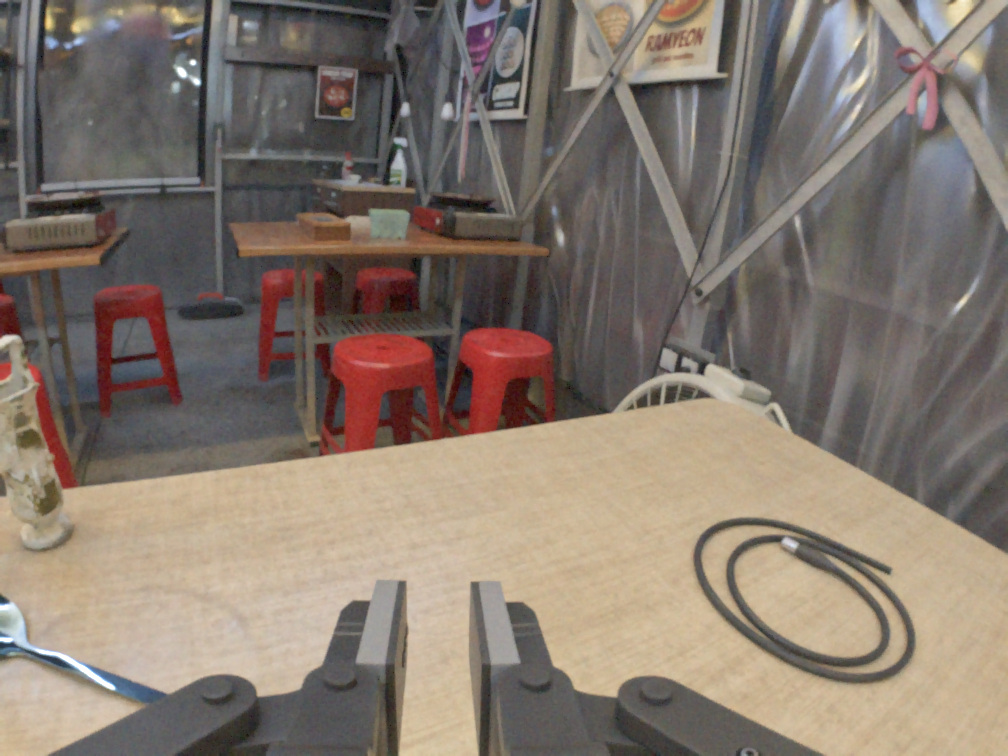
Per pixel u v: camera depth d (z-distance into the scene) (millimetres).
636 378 2990
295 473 429
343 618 107
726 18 2667
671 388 1163
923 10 1733
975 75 1623
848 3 2033
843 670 278
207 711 66
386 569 339
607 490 457
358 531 372
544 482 460
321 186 3156
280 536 354
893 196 2075
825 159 1007
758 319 2836
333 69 3126
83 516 333
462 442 511
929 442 2054
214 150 3065
